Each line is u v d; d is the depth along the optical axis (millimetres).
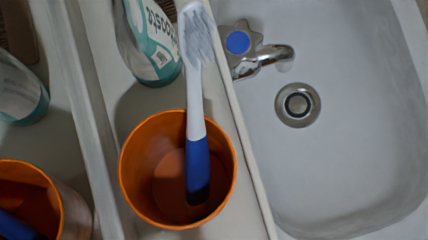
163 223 361
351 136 973
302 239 848
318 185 960
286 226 912
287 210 948
